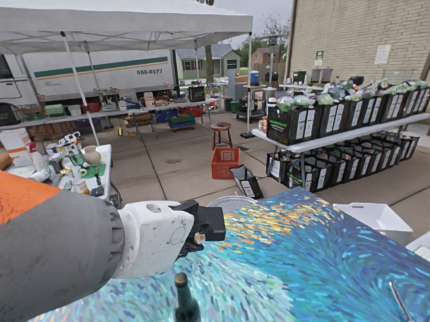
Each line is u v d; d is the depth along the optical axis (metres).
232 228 0.801
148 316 0.531
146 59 6.757
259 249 0.703
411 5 4.365
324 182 2.455
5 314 0.122
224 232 0.364
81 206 0.178
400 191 2.391
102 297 0.584
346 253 0.668
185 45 6.049
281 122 1.962
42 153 4.312
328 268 0.624
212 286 0.594
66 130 5.343
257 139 4.326
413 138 3.057
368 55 5.298
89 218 0.176
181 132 5.131
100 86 6.524
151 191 2.707
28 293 0.131
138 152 4.038
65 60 5.929
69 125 5.326
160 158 3.700
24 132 1.868
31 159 1.902
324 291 0.563
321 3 6.120
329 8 5.938
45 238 0.141
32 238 0.134
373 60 5.221
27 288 0.130
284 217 0.840
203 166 3.298
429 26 4.191
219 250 0.709
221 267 0.648
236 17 3.454
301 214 0.851
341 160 2.534
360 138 3.134
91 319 0.533
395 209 2.117
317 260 0.651
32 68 5.707
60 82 6.076
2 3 2.533
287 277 0.606
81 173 1.618
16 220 0.131
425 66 3.749
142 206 0.250
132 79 6.815
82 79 6.264
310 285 0.580
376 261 0.636
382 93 2.495
